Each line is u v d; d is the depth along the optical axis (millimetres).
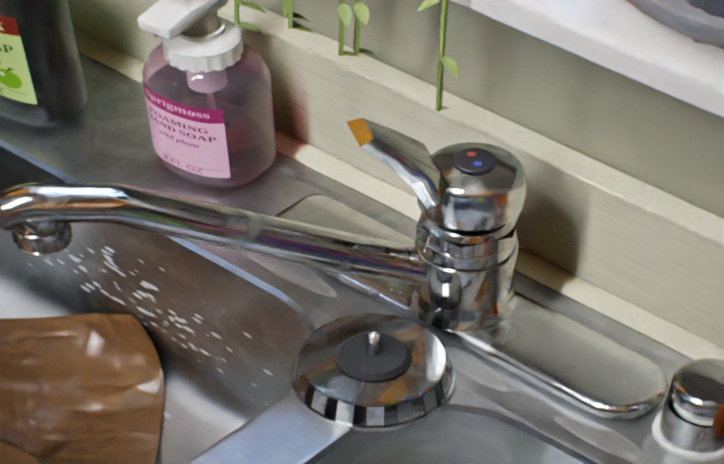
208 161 1047
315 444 930
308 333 998
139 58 1164
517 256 1038
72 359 1172
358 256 925
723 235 921
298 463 921
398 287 997
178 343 1141
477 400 953
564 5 761
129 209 858
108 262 1124
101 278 1147
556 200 982
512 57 951
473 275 931
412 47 1002
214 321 1086
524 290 1013
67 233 872
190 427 1141
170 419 1146
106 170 1085
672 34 747
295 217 1038
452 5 951
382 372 930
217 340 1102
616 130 940
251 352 1084
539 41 927
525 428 942
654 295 989
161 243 1059
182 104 1007
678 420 904
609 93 922
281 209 1061
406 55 1011
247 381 1115
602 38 748
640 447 930
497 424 952
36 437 1126
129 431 1130
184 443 1132
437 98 819
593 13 758
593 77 920
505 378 965
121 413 1144
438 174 867
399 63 1021
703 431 902
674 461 924
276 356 1065
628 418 941
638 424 942
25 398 1139
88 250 1130
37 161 1092
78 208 850
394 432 962
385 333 956
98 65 1158
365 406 949
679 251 945
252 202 1065
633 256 975
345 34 1034
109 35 1167
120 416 1142
